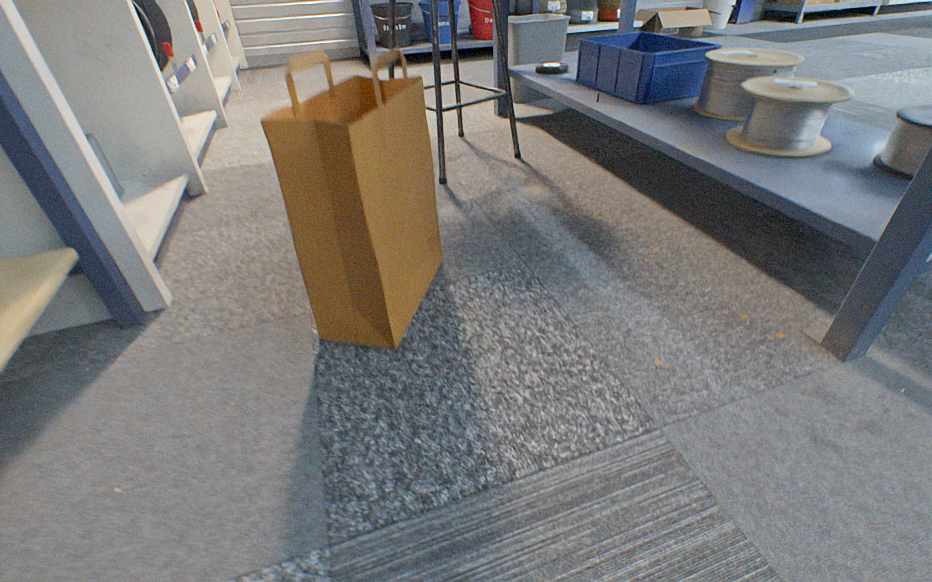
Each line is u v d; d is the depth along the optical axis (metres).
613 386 0.775
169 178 1.385
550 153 1.686
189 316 0.969
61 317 0.934
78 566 0.568
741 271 1.036
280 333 0.914
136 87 1.280
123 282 0.911
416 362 0.836
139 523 0.610
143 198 1.270
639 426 0.708
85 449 0.707
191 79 1.951
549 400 0.755
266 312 0.971
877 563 0.541
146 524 0.608
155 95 1.305
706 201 1.326
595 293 0.987
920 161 0.918
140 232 1.106
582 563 0.552
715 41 3.557
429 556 0.564
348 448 0.693
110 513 0.622
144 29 1.512
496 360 0.833
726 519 0.589
